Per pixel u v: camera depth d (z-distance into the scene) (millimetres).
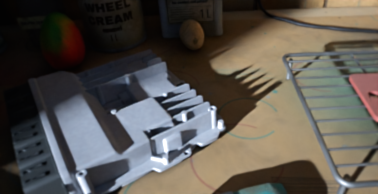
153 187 302
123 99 395
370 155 319
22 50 554
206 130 349
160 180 308
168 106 361
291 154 326
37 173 269
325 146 283
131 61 444
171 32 552
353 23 576
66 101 352
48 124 318
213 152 335
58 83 384
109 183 298
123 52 525
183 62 489
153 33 579
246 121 372
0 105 422
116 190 301
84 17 502
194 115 348
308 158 321
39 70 493
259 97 408
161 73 425
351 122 360
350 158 317
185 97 369
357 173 301
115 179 302
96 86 382
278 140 344
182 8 523
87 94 372
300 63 470
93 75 405
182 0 514
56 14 452
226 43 533
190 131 335
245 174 309
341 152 324
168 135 318
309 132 351
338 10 630
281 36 544
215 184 301
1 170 327
